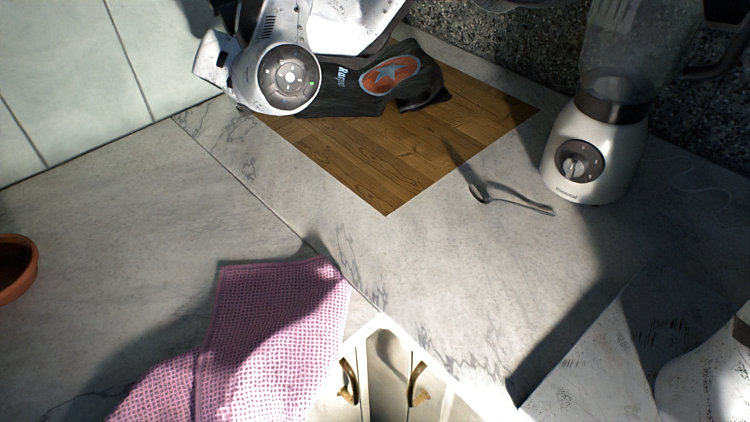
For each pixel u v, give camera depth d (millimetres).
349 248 733
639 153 715
